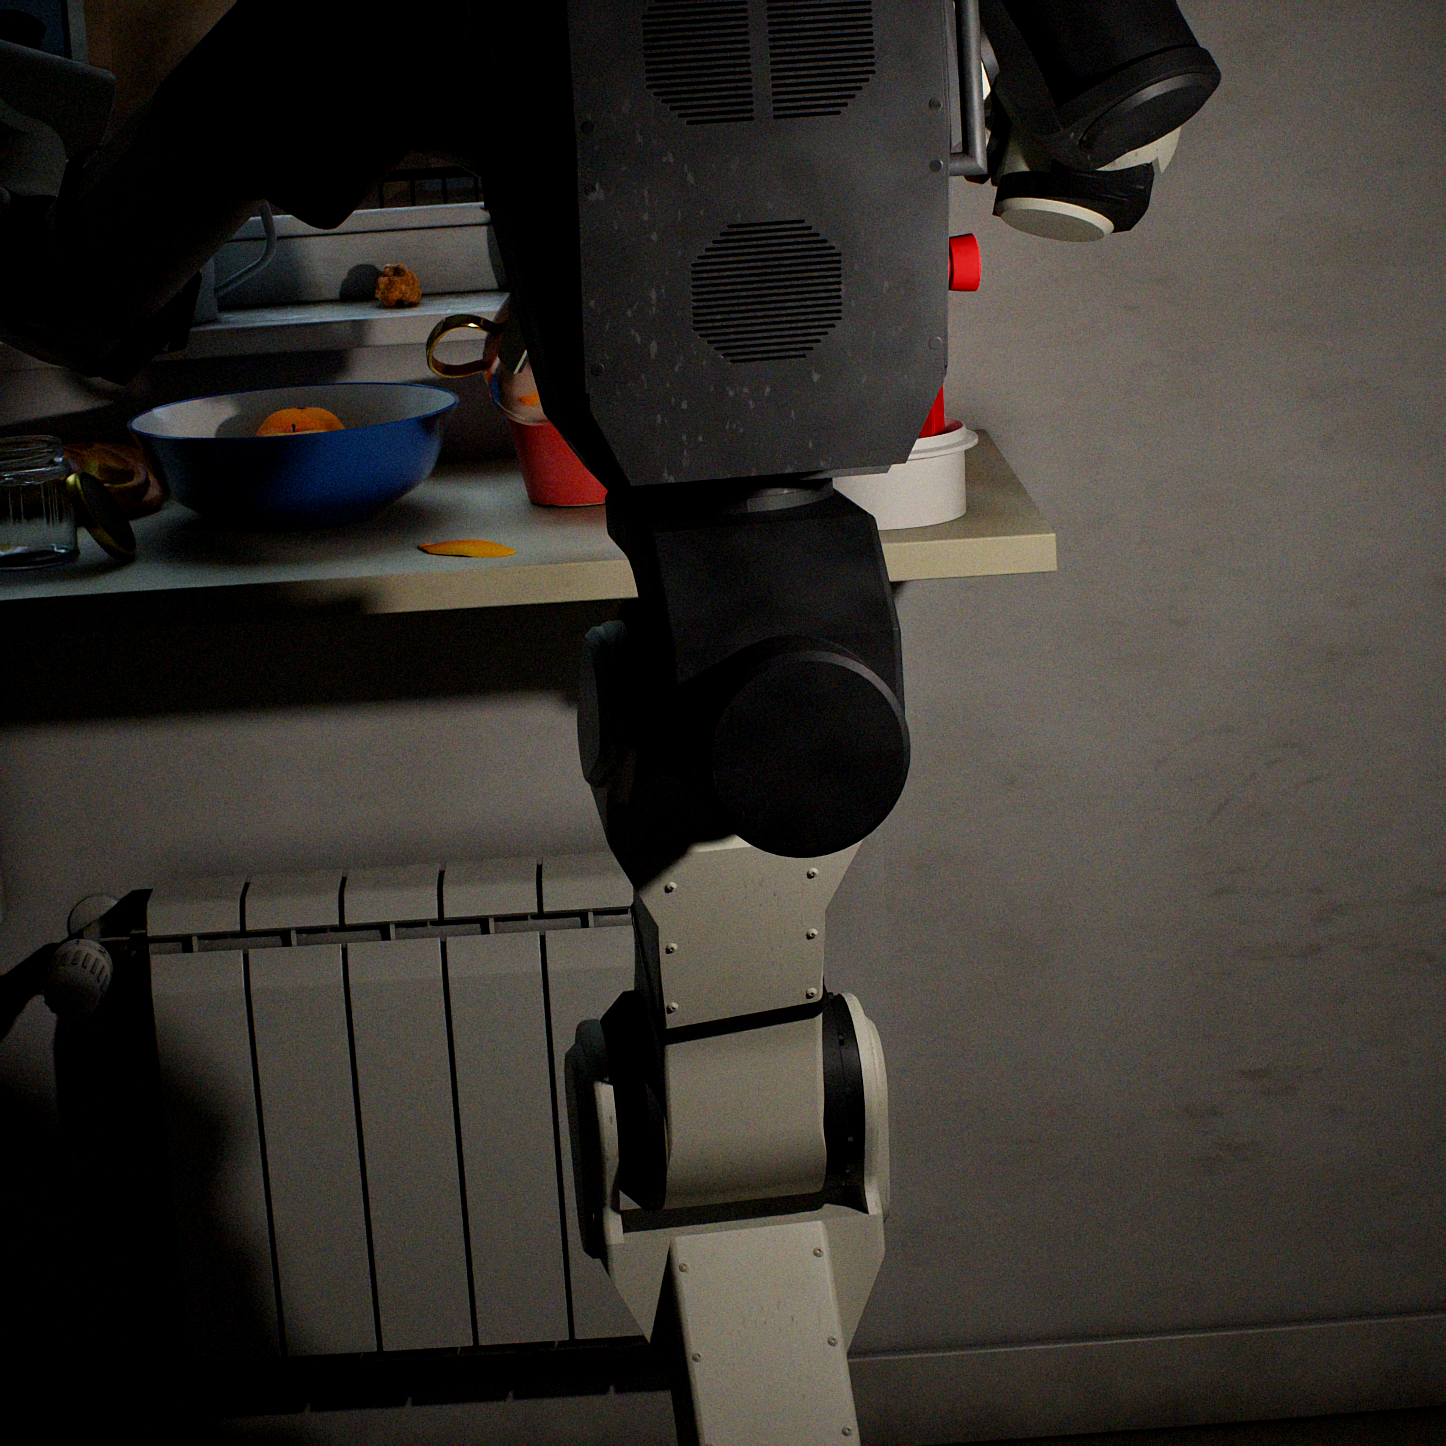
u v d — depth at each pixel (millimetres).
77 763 2976
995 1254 3113
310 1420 3117
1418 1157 3104
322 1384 3123
